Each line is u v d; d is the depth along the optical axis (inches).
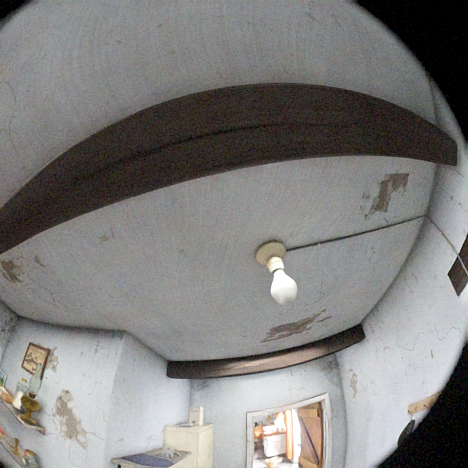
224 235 17.08
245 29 5.68
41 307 33.06
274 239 17.09
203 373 42.42
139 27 5.75
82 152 7.81
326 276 20.54
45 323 40.46
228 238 17.29
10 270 24.73
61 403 20.66
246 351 39.92
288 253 18.15
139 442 21.32
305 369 49.87
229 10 4.54
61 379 25.62
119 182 8.91
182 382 53.01
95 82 8.59
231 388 54.29
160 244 18.13
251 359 41.79
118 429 19.24
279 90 5.58
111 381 25.12
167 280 21.61
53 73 7.12
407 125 3.83
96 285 23.68
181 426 34.68
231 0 3.71
